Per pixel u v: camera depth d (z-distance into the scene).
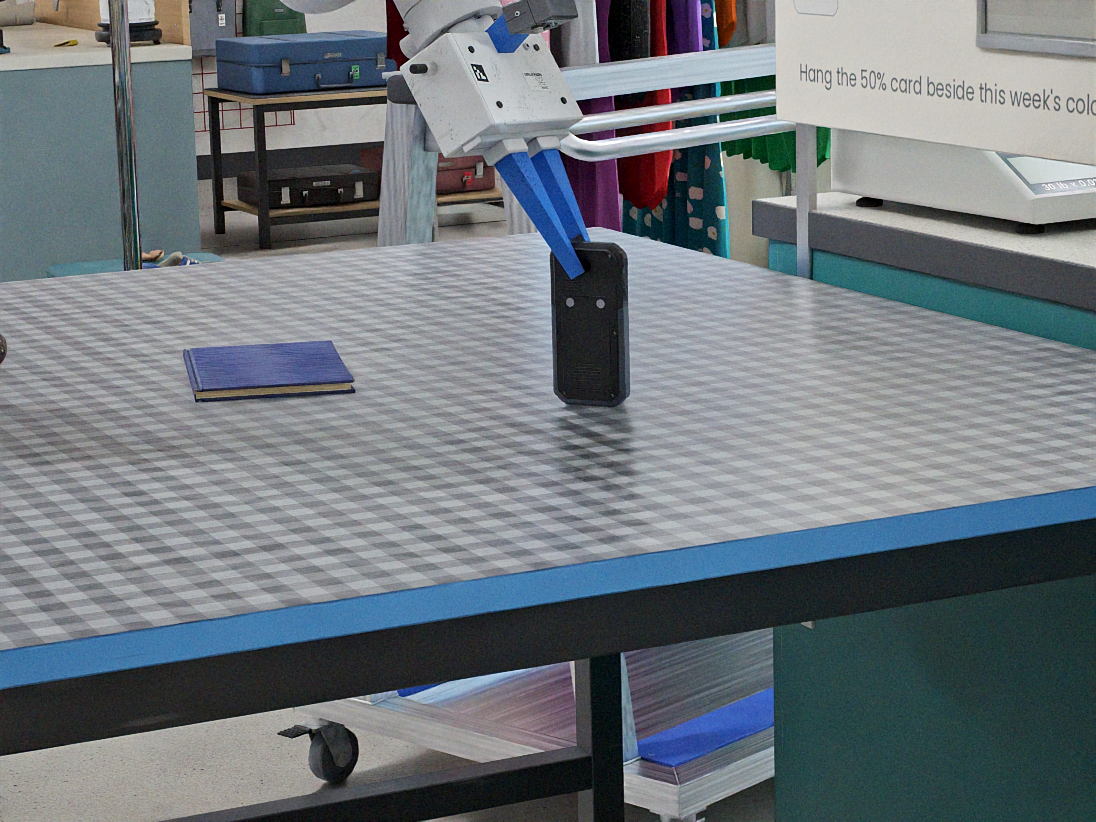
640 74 3.598
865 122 2.679
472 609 1.649
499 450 1.996
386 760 3.890
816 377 2.234
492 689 3.771
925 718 2.725
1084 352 2.309
